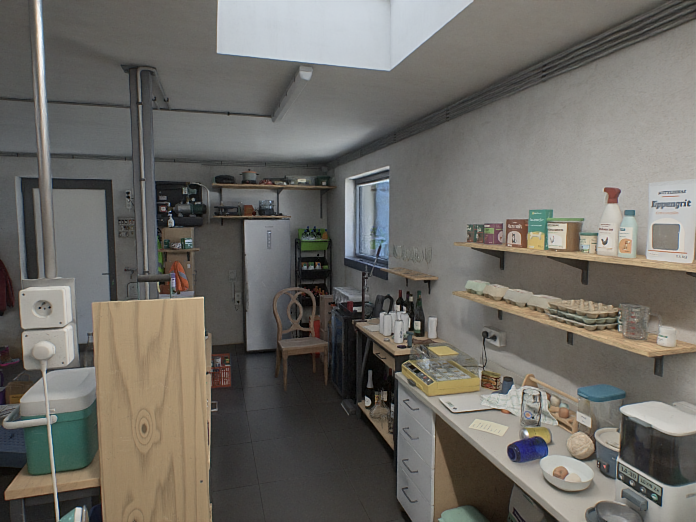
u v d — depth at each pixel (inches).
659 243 61.06
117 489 62.03
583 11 68.68
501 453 70.10
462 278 121.80
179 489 64.44
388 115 138.30
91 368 72.58
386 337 135.29
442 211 131.51
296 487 119.48
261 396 180.42
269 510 110.05
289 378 200.76
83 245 236.75
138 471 62.61
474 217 115.48
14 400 159.30
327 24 91.83
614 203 68.06
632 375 72.66
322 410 167.40
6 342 223.57
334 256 250.83
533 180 93.94
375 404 156.28
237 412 165.56
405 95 115.78
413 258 151.44
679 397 65.35
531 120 94.08
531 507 88.93
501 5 66.80
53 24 73.72
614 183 75.03
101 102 123.49
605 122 76.45
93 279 239.52
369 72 97.60
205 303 249.27
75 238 235.40
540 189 92.00
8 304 217.63
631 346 61.91
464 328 121.44
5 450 124.05
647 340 64.96
